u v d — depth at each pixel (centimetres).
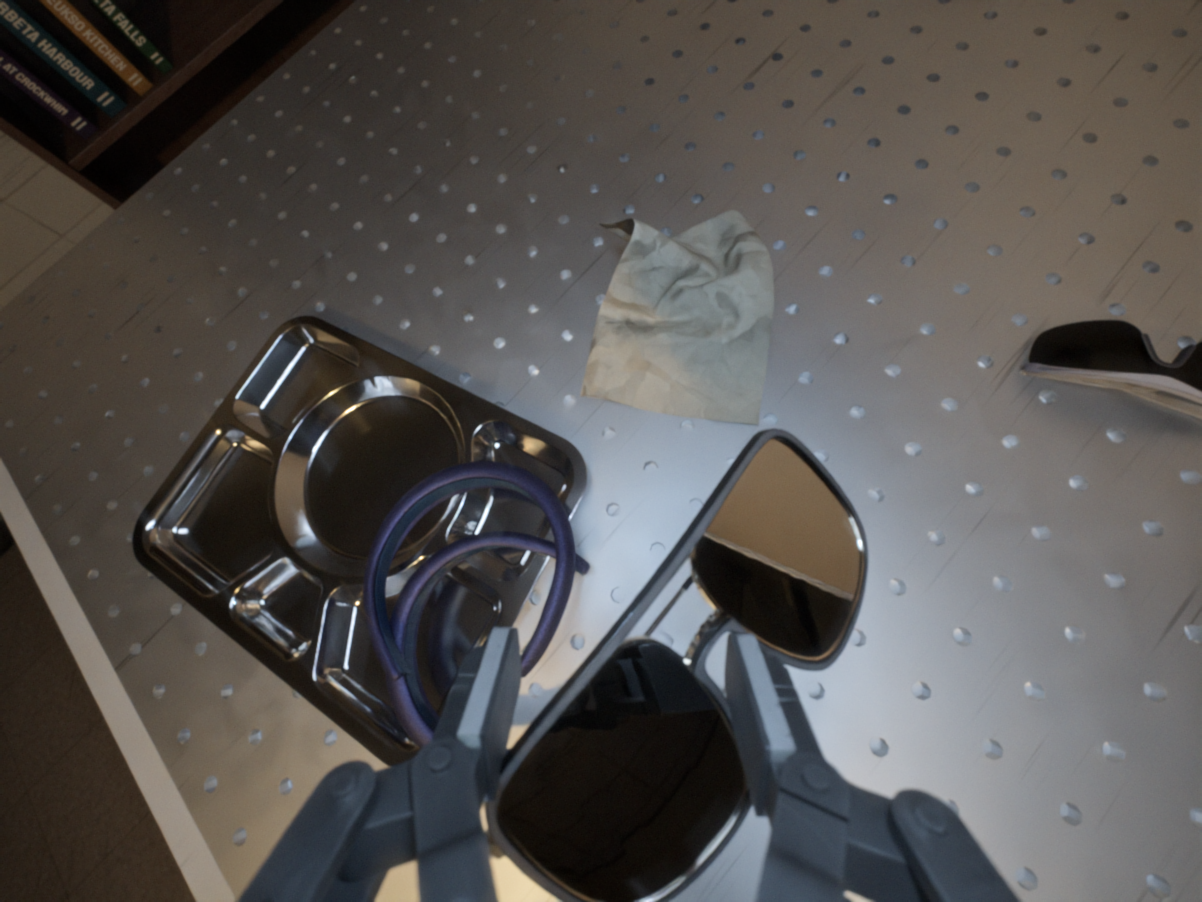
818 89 54.0
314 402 50.1
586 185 55.6
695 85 57.2
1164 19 49.2
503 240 55.2
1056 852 32.1
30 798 134.6
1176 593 35.2
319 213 61.5
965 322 43.5
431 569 40.0
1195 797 31.8
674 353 45.3
